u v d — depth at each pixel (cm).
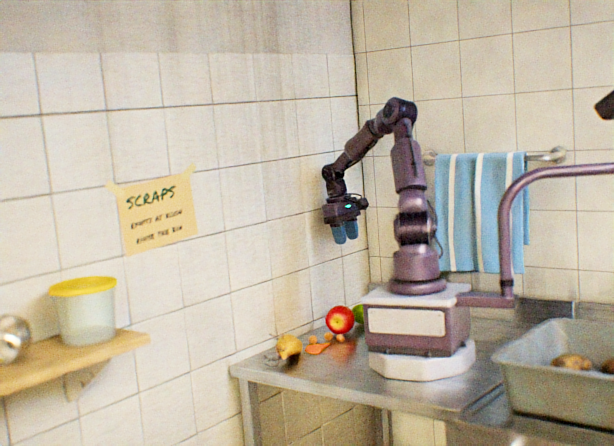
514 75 201.2
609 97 161.7
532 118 200.0
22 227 150.0
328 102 222.8
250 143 198.4
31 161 151.1
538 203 202.6
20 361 140.1
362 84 230.3
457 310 173.6
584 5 187.7
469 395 161.2
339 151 227.4
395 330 174.3
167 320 178.6
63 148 156.5
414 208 176.8
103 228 164.4
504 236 165.7
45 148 153.8
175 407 181.2
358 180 235.1
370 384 172.1
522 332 200.7
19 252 149.7
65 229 157.3
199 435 187.3
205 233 187.1
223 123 190.8
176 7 178.3
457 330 173.4
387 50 223.3
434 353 171.9
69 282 152.9
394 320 174.0
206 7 185.5
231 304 195.1
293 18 210.0
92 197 162.1
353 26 229.1
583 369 162.1
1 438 147.8
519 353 158.9
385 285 186.7
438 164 208.8
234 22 192.8
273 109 204.8
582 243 197.1
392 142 227.1
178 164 180.0
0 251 146.6
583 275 198.3
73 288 146.9
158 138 175.2
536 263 205.6
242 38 195.1
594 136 191.1
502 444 144.0
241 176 196.1
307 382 177.7
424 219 174.7
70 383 156.8
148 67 172.6
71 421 159.7
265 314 204.4
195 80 183.4
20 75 148.9
